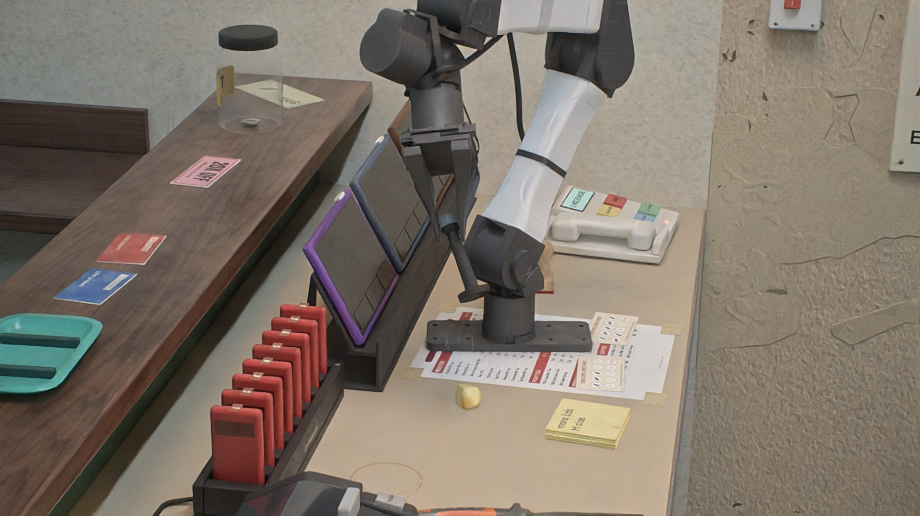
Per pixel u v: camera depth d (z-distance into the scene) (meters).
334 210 2.026
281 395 1.726
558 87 2.037
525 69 2.508
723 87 2.464
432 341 2.067
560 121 2.023
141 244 1.928
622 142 2.522
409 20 1.799
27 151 2.659
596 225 2.342
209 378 1.992
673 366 2.034
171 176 2.146
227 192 2.094
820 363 2.593
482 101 2.538
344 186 2.613
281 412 1.732
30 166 2.593
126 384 1.604
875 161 2.462
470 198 1.875
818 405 2.618
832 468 2.653
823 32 2.409
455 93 1.843
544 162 2.018
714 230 2.544
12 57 2.651
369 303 2.010
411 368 2.020
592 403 1.914
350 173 2.619
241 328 2.124
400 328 2.060
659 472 1.796
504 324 2.057
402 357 2.050
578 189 2.482
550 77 2.049
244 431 1.660
